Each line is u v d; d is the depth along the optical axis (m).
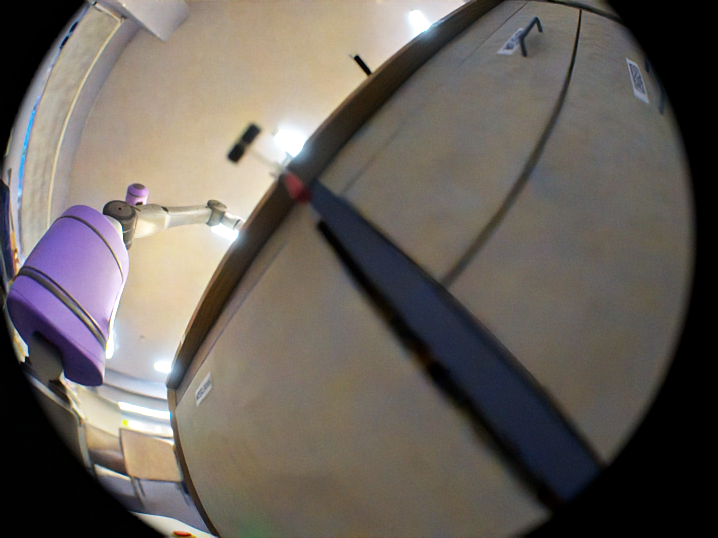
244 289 0.391
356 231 0.261
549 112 0.140
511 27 0.210
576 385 0.059
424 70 0.324
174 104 1.090
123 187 1.141
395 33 1.499
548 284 0.109
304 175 0.365
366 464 0.110
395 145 0.281
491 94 0.203
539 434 0.058
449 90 0.257
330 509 0.088
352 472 0.111
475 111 0.212
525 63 0.174
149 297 1.738
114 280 0.286
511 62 0.193
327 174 0.363
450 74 0.273
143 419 2.717
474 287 0.149
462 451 0.080
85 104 0.483
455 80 0.257
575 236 0.102
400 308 0.184
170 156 1.289
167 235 1.589
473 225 0.170
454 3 1.375
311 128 1.778
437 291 0.170
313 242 0.276
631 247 0.057
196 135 1.327
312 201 0.355
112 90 0.668
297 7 1.047
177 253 1.728
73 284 0.146
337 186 0.327
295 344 0.221
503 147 0.173
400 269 0.202
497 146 0.178
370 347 0.167
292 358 0.215
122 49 0.493
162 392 2.339
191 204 1.593
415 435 0.107
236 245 0.371
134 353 1.895
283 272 0.292
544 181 0.134
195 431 0.295
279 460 0.153
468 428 0.094
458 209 0.185
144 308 1.749
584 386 0.053
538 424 0.064
